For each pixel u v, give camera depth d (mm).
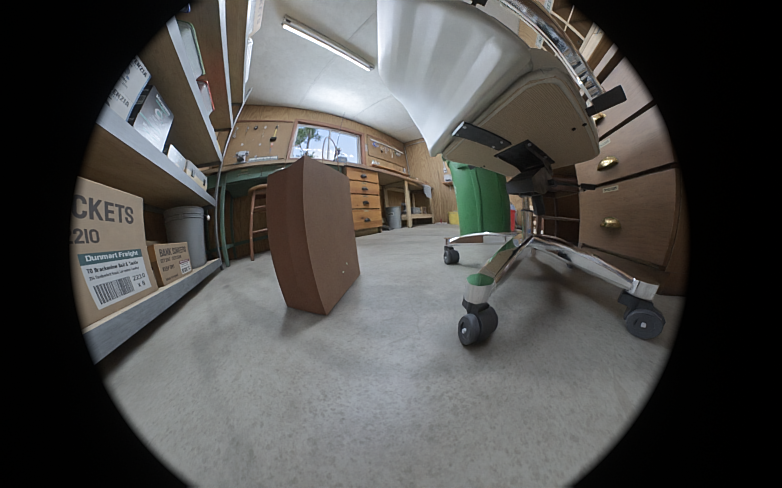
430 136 361
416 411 56
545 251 162
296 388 75
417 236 1355
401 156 3258
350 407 65
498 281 148
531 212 216
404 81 225
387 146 2845
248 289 340
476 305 151
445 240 520
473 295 152
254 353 103
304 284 262
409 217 2538
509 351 85
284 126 1129
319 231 277
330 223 324
